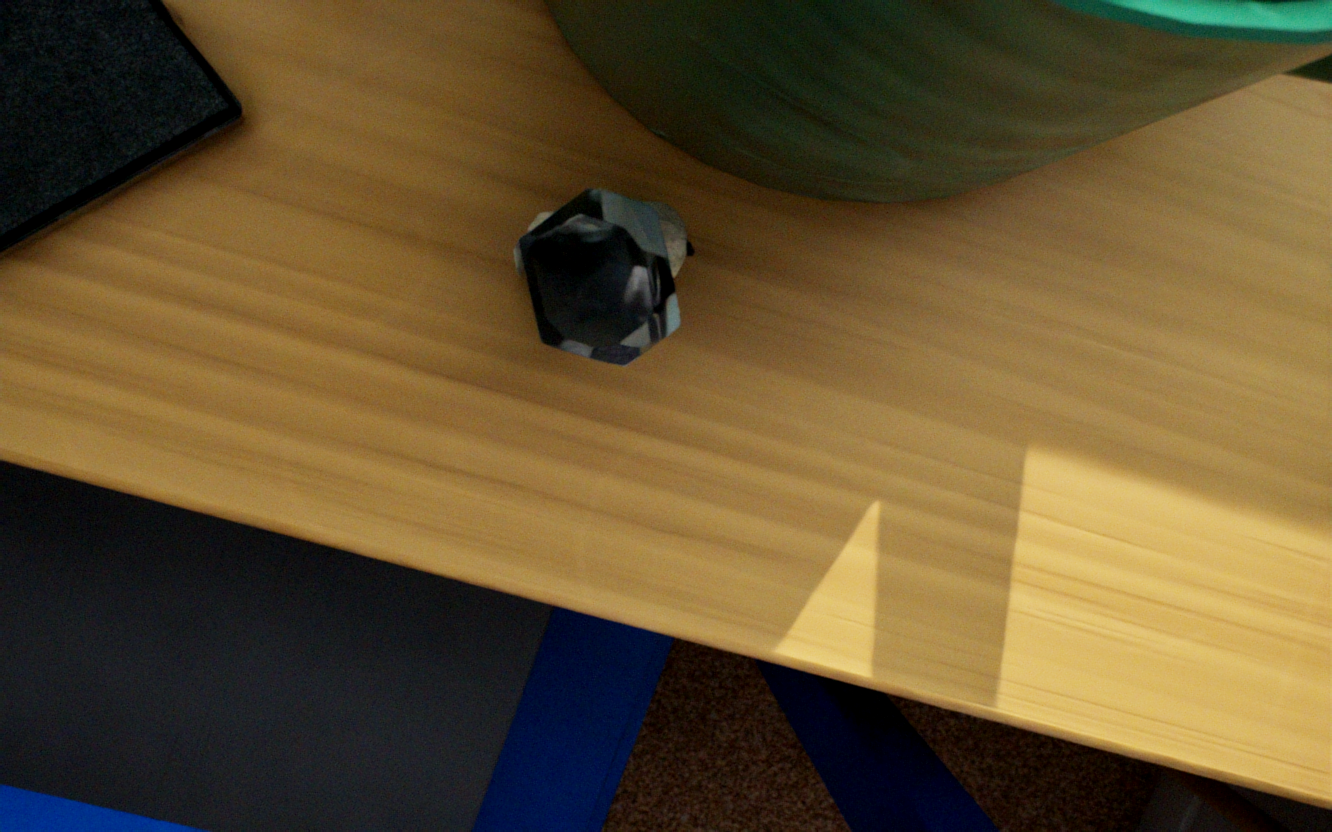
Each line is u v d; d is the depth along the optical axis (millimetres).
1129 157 225
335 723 887
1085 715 238
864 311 225
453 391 222
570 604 229
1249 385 232
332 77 213
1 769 874
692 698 1239
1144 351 230
